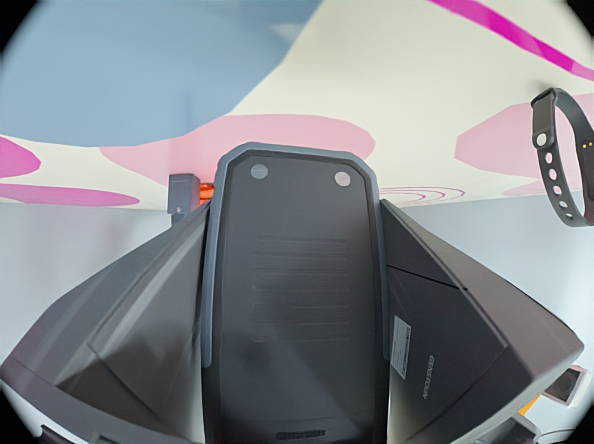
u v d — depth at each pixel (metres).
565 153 0.147
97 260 0.430
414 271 0.062
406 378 0.059
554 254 0.361
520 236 0.428
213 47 0.075
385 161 0.233
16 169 0.138
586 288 0.288
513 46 0.057
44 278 0.325
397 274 0.072
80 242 0.402
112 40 0.056
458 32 0.060
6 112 0.061
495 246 0.473
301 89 0.110
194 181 0.259
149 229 0.537
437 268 0.051
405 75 0.094
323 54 0.084
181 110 0.120
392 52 0.079
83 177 0.214
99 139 0.133
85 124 0.108
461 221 0.539
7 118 0.066
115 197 0.353
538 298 0.380
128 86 0.087
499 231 0.467
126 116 0.113
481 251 0.498
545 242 0.380
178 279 0.059
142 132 0.138
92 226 0.427
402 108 0.126
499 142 0.156
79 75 0.066
